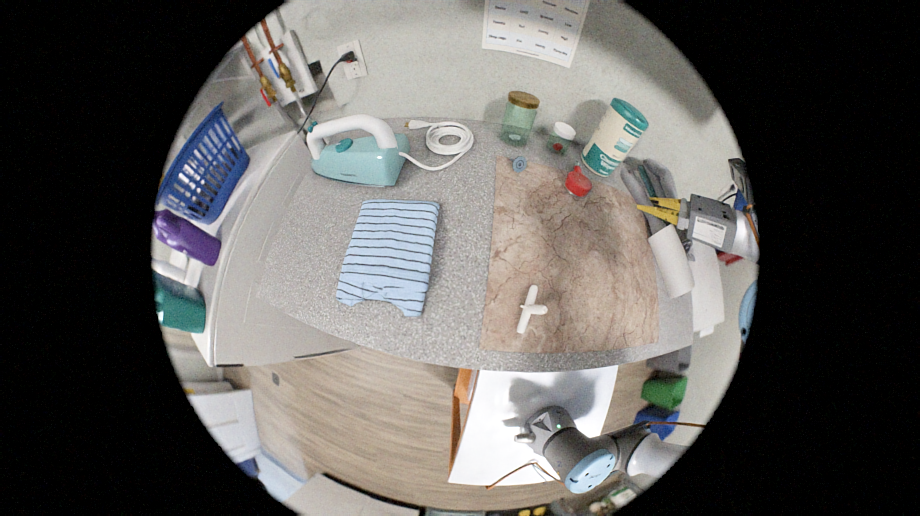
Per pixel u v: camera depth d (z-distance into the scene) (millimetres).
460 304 282
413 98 409
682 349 675
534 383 332
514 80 322
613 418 784
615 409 814
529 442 239
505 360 251
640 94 208
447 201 346
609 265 298
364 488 587
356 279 275
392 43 247
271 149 354
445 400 946
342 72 304
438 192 353
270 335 386
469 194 352
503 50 251
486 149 400
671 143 265
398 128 438
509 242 314
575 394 313
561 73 266
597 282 287
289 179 423
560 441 193
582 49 186
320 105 454
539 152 403
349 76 318
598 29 119
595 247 312
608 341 248
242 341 270
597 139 319
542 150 407
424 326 270
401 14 173
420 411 915
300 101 328
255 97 267
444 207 341
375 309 277
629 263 299
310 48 199
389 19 182
